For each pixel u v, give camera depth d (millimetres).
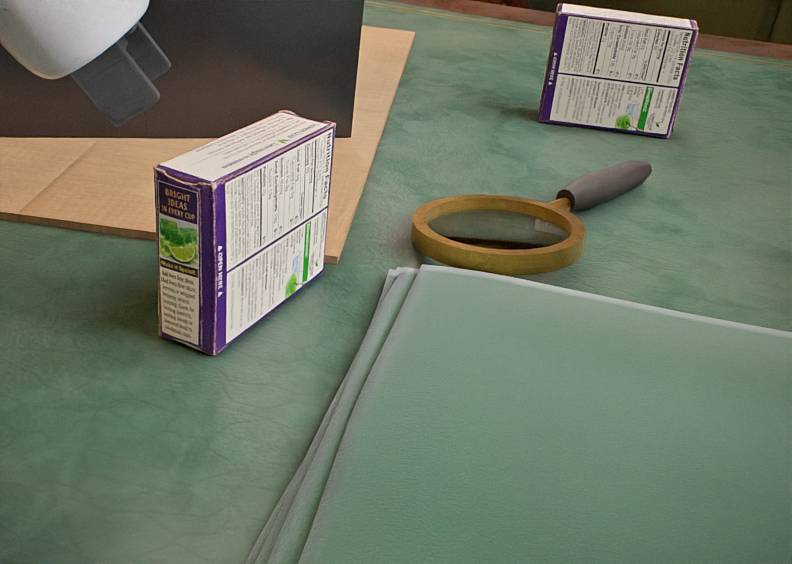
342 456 325
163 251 370
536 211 513
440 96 699
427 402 356
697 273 488
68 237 458
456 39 838
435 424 345
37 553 288
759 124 704
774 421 372
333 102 582
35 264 433
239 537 300
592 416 363
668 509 322
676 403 376
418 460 327
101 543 293
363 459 325
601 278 474
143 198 493
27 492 310
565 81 653
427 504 309
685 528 315
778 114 728
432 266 453
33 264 433
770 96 767
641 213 547
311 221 422
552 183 575
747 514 324
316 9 553
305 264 428
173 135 566
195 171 357
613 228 526
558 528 309
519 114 680
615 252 500
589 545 303
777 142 673
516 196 553
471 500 314
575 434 352
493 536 302
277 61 561
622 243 511
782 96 769
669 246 513
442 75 743
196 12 536
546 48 838
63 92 539
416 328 401
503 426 351
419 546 293
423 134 627
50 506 305
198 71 552
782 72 830
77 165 520
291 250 413
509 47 831
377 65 736
